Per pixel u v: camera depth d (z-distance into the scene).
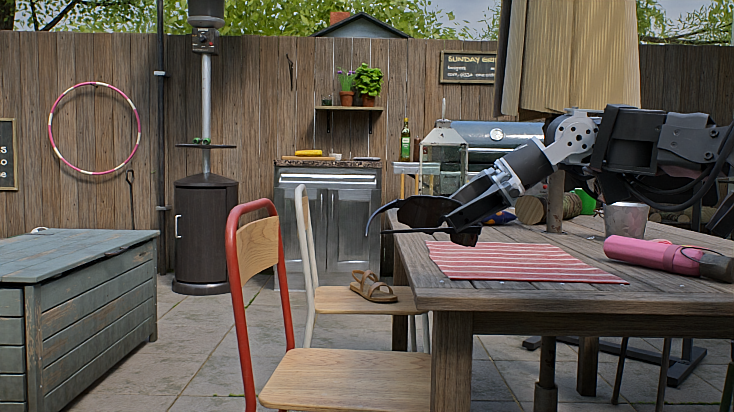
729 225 0.982
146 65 4.375
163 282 4.165
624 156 0.702
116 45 4.362
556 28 1.428
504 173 0.730
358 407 1.131
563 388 2.391
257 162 4.440
